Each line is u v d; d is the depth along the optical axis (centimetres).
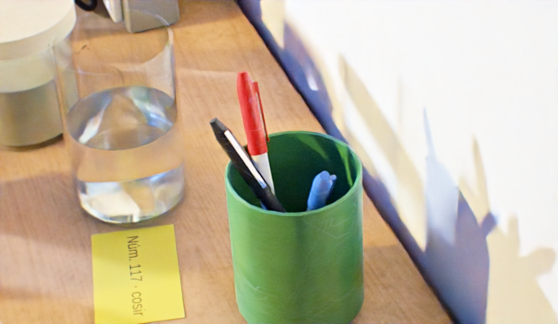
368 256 84.6
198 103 99.2
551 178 65.2
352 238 76.1
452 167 77.4
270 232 73.9
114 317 81.3
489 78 69.2
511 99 67.3
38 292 83.5
